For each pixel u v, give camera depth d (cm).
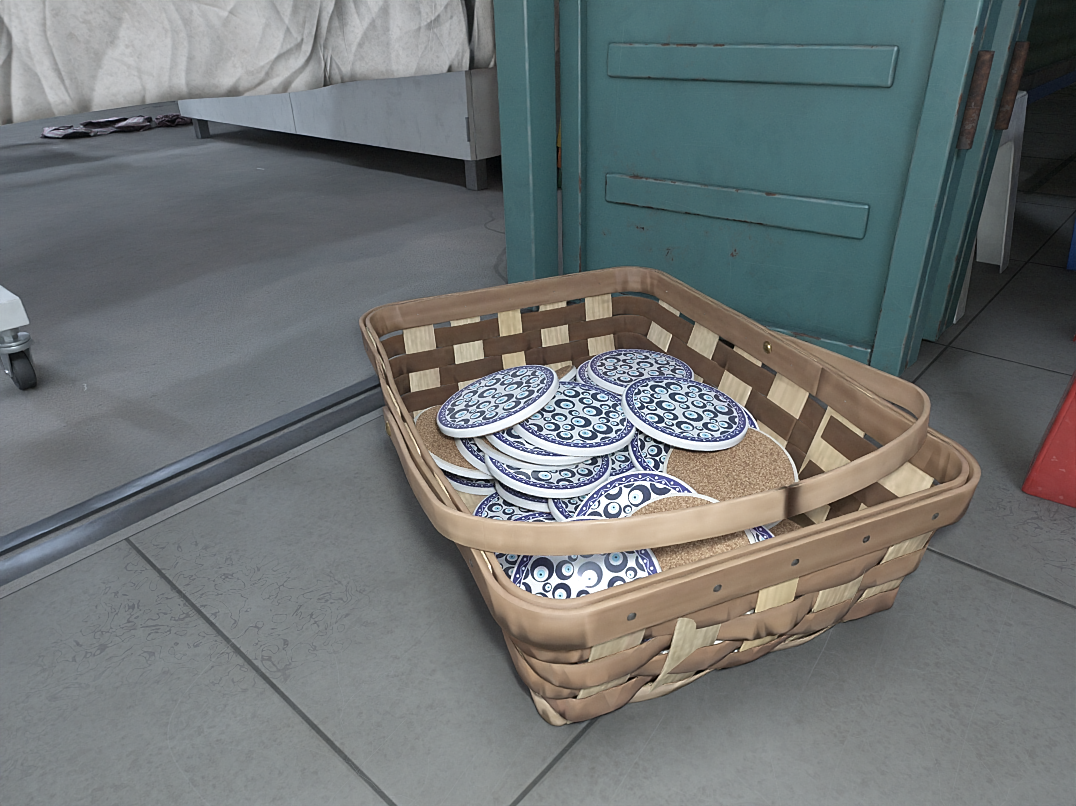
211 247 134.1
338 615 52.3
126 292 113.9
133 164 209.4
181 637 50.9
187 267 124.1
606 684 40.7
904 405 49.5
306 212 154.9
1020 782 39.9
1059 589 52.5
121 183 186.6
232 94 76.7
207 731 44.2
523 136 85.8
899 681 45.9
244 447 72.7
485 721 44.3
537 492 53.3
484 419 53.8
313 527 61.2
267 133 253.7
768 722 43.6
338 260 125.1
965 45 61.2
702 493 54.8
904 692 45.2
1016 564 54.9
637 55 79.9
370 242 134.0
